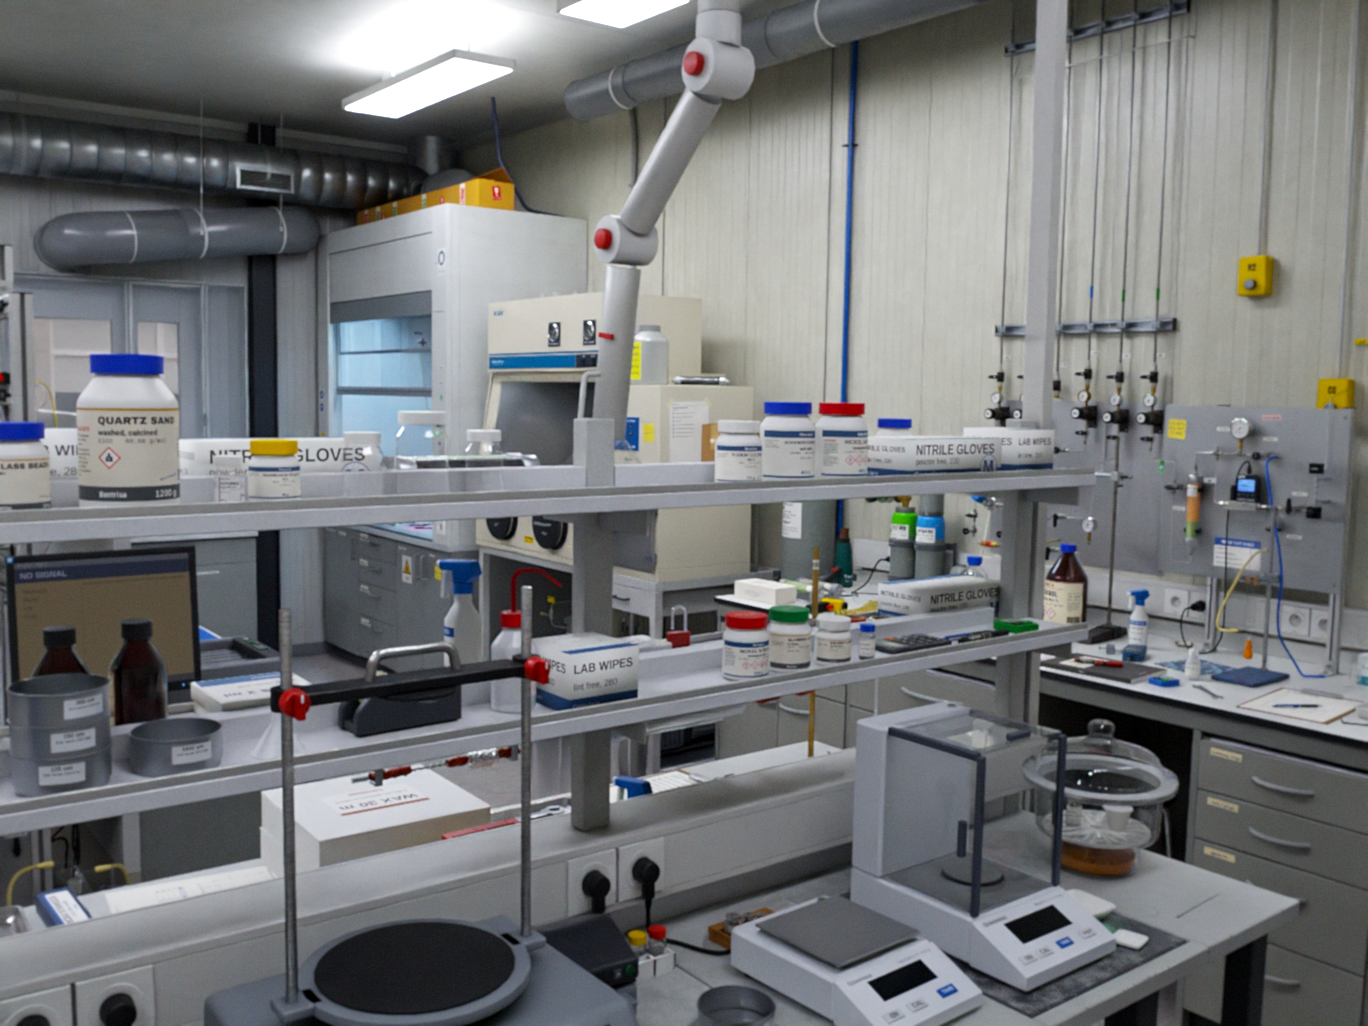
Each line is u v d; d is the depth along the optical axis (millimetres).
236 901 1581
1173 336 4085
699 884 1937
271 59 5999
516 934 1419
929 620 2300
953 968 1704
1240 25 3850
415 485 1642
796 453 1919
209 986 1473
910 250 4985
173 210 6886
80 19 5355
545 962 1419
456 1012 1237
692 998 1706
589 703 1689
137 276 7192
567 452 6621
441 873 1688
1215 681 3479
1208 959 1890
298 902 1582
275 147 7254
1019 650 2245
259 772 1401
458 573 1809
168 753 1368
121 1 5100
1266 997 3108
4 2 5116
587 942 1621
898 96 4998
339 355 7765
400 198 7691
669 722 2076
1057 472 2272
